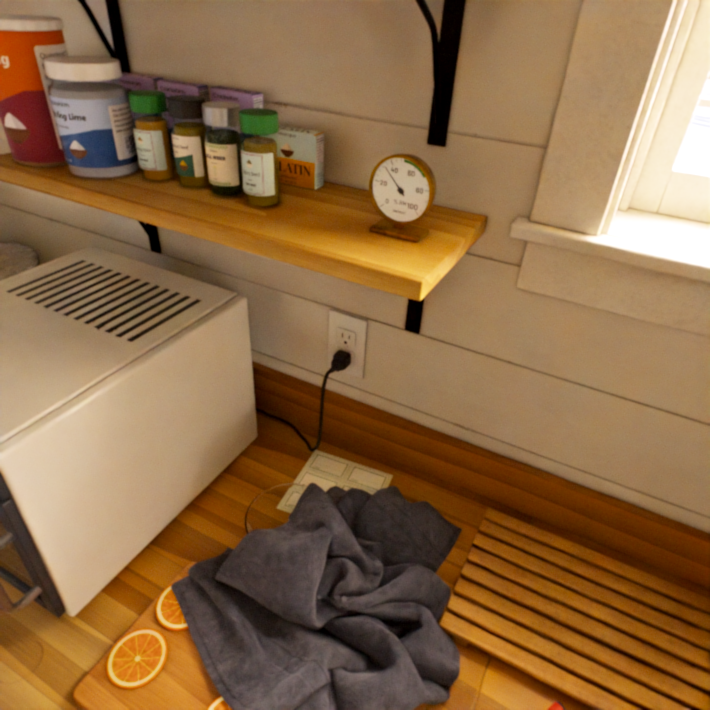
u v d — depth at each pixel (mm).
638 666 649
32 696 604
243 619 658
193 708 589
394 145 676
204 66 750
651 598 725
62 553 616
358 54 642
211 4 699
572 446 772
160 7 737
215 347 758
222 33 712
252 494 861
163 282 810
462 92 608
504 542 792
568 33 535
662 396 673
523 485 829
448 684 627
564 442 775
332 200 679
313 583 648
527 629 700
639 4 486
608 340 670
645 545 776
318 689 580
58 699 603
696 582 766
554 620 699
